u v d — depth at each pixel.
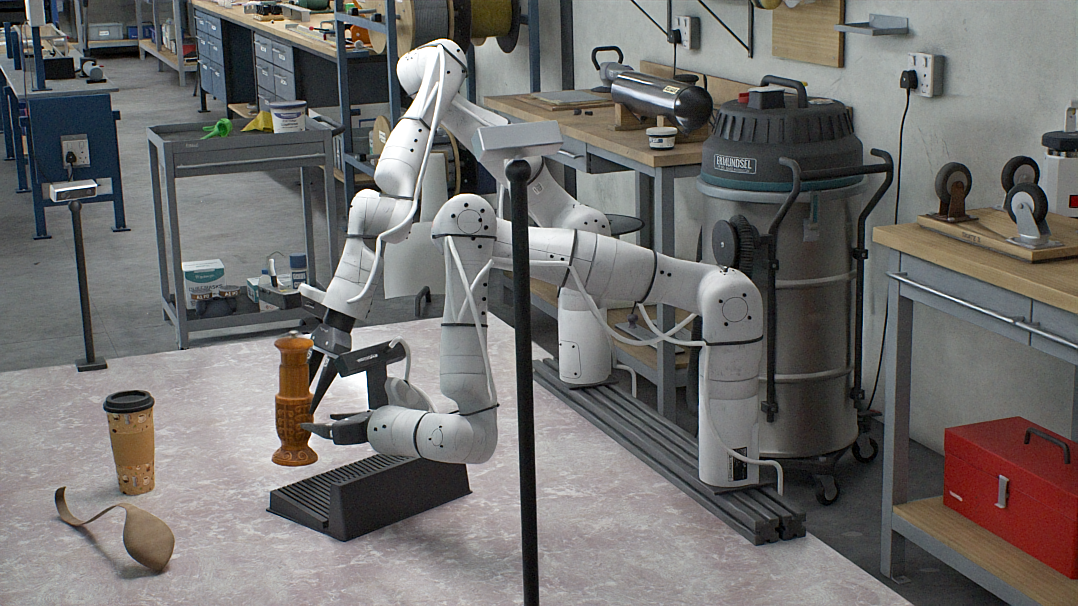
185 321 5.817
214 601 2.266
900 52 4.905
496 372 3.281
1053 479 3.636
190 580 2.337
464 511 2.564
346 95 8.200
